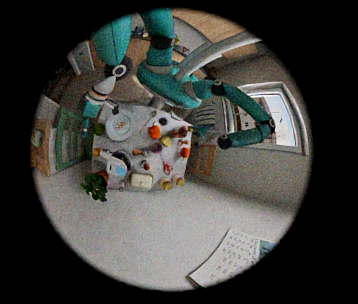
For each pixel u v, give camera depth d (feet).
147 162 1.413
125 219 0.507
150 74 0.633
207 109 2.918
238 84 1.288
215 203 1.166
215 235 0.314
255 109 0.358
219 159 2.470
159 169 1.624
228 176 1.970
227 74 1.564
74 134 0.635
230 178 1.876
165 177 1.728
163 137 1.558
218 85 0.638
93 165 0.783
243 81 0.951
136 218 0.615
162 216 0.805
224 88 0.609
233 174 1.813
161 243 0.283
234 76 1.247
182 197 1.495
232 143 0.740
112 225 0.286
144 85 0.771
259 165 0.967
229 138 0.731
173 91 0.893
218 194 1.582
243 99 0.456
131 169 1.274
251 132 0.487
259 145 1.149
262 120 0.327
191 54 0.428
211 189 1.967
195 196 1.563
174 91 0.900
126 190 1.197
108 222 0.290
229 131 2.459
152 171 1.532
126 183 1.207
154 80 0.704
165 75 0.753
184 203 1.251
